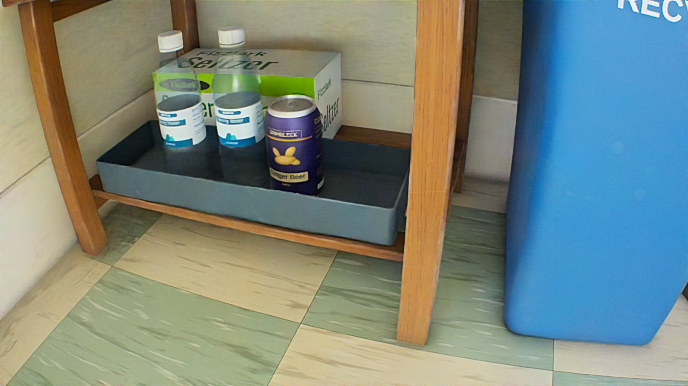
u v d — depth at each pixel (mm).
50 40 504
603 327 483
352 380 488
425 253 456
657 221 392
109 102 741
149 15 792
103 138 720
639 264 424
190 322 558
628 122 354
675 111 332
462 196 789
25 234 575
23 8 462
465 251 668
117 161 651
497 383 472
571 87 356
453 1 330
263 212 551
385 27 769
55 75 527
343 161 647
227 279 627
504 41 716
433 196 421
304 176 560
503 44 719
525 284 485
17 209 556
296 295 602
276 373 496
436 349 520
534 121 450
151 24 804
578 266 448
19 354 484
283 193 528
